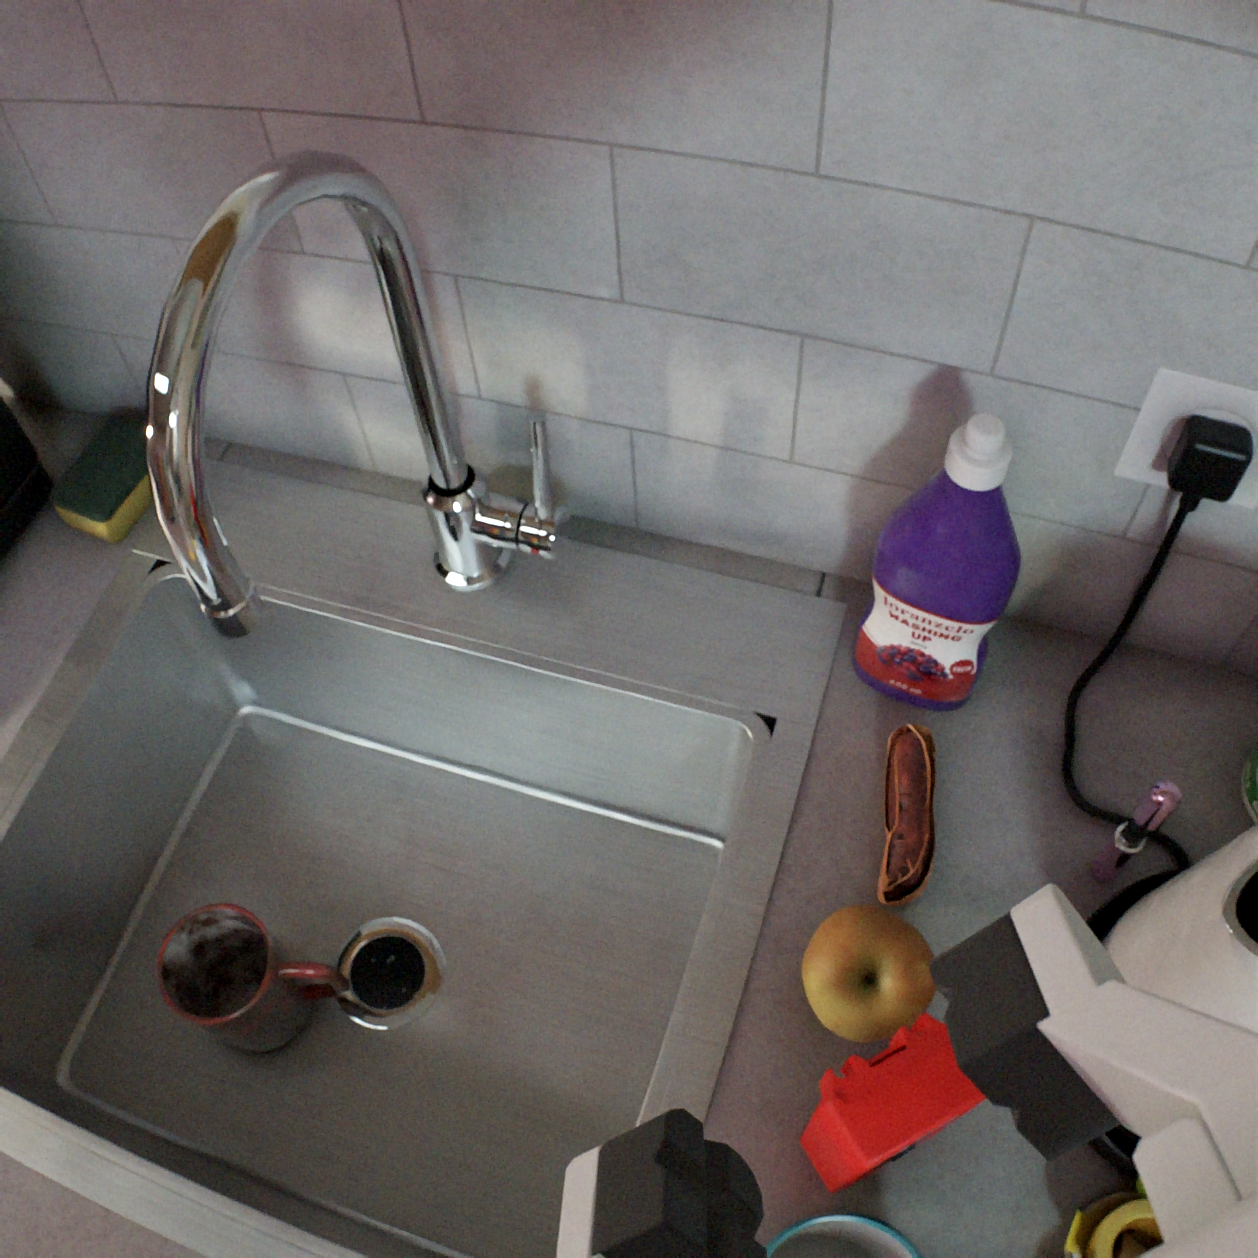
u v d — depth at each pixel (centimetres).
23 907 67.2
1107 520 61.0
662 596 72.7
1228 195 42.6
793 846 63.0
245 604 46.3
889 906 60.8
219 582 44.5
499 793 84.3
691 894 79.4
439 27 47.8
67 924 71.9
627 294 58.6
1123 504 59.6
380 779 85.2
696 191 51.7
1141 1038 8.0
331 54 50.5
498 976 76.5
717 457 67.3
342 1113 71.2
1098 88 40.9
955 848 62.5
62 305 74.0
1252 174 41.4
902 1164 53.0
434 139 53.4
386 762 86.0
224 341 72.2
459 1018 74.8
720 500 70.6
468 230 58.0
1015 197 46.4
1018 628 70.5
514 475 75.0
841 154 47.5
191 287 38.6
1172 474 53.8
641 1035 73.9
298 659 79.7
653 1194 10.5
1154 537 60.8
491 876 80.6
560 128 50.8
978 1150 53.2
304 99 53.3
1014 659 69.2
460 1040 74.0
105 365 78.7
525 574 74.0
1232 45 37.3
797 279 54.3
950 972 10.2
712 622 71.4
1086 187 44.8
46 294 73.4
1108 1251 46.8
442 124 52.5
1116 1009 8.4
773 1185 52.8
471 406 70.3
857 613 71.6
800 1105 55.0
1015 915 10.2
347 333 67.9
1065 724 66.1
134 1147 57.1
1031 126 43.3
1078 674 68.4
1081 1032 8.5
